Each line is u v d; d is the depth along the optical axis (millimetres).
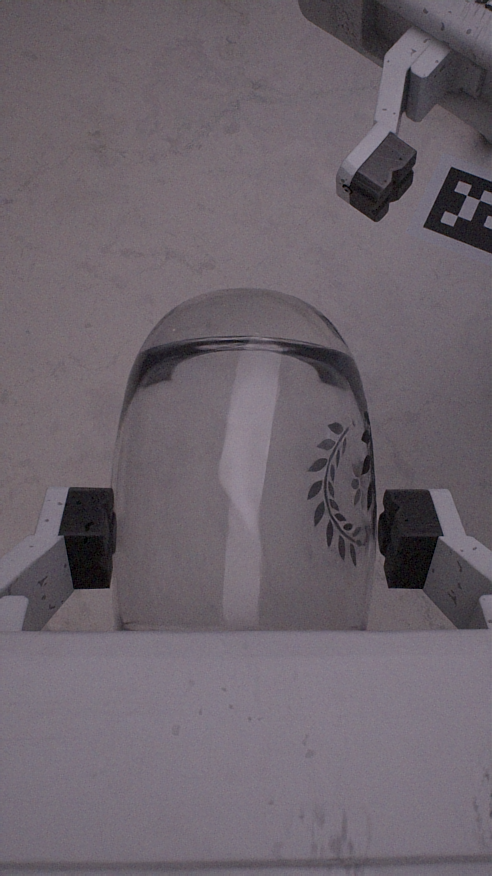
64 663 117
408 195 524
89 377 484
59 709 111
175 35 578
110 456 466
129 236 518
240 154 539
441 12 192
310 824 99
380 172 196
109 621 433
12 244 519
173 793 102
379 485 456
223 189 529
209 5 588
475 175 528
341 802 101
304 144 540
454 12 191
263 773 104
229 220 521
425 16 194
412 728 110
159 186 531
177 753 106
